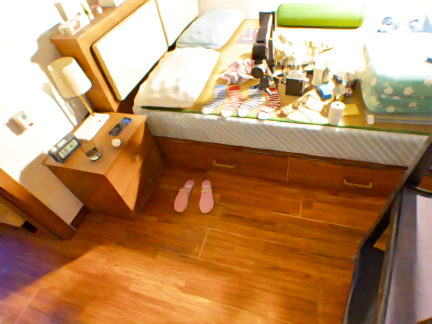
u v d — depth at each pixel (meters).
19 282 1.520
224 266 1.442
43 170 1.427
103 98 1.563
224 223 1.615
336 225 1.518
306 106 1.462
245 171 1.734
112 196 1.476
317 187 1.704
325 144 1.392
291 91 1.522
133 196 1.558
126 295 1.401
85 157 1.372
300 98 1.516
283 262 1.417
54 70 1.276
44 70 1.350
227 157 1.676
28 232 1.743
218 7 2.475
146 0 1.760
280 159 1.550
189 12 2.273
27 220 1.565
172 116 1.569
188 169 1.941
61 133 1.502
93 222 1.734
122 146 1.393
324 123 1.355
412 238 0.760
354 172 1.457
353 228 1.494
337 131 1.319
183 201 1.702
